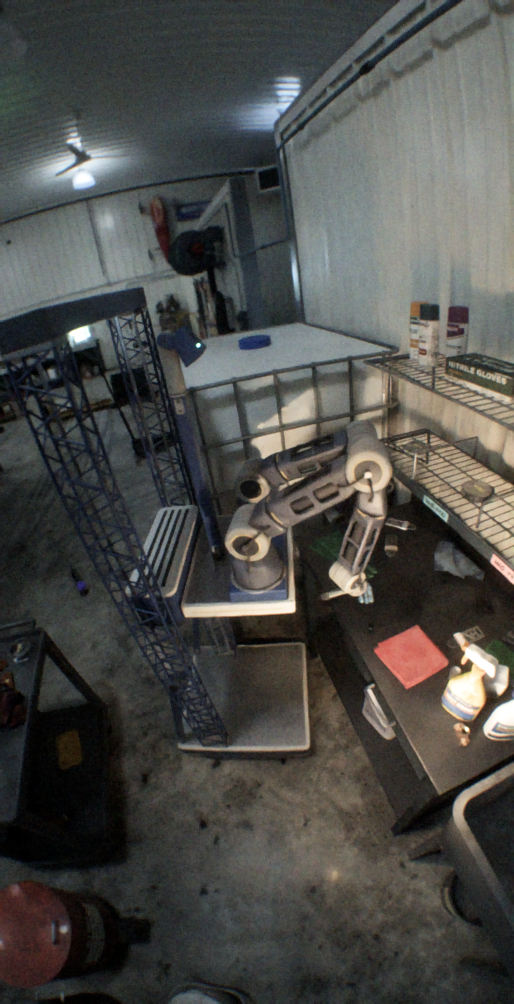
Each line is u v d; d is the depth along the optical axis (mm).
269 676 1819
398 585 1291
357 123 1186
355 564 901
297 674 1805
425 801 858
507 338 970
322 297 2114
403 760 1307
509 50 511
